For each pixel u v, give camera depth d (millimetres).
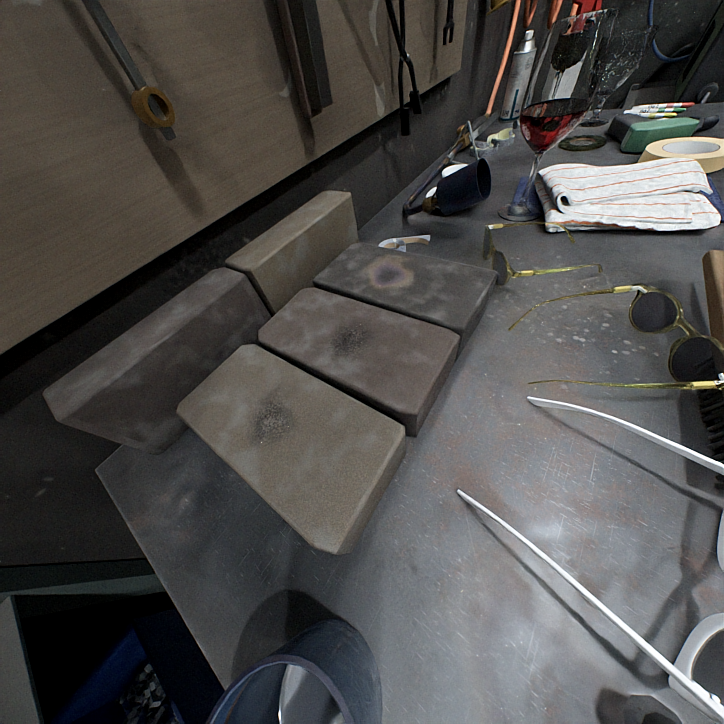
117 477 305
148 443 292
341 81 370
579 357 292
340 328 298
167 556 245
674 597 175
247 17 258
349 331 291
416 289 315
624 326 306
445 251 459
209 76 251
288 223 377
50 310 224
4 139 177
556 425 254
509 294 369
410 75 443
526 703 160
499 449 250
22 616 284
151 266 291
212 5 234
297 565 223
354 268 365
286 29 271
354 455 207
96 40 192
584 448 238
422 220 539
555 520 210
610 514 207
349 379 253
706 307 302
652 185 412
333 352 277
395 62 440
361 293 329
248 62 272
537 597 186
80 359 271
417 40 463
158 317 288
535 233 444
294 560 225
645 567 186
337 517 183
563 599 184
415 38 457
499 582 195
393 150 564
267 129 313
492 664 172
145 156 236
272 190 373
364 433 217
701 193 410
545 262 396
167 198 261
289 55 288
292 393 255
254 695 149
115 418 255
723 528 188
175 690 339
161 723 384
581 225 413
